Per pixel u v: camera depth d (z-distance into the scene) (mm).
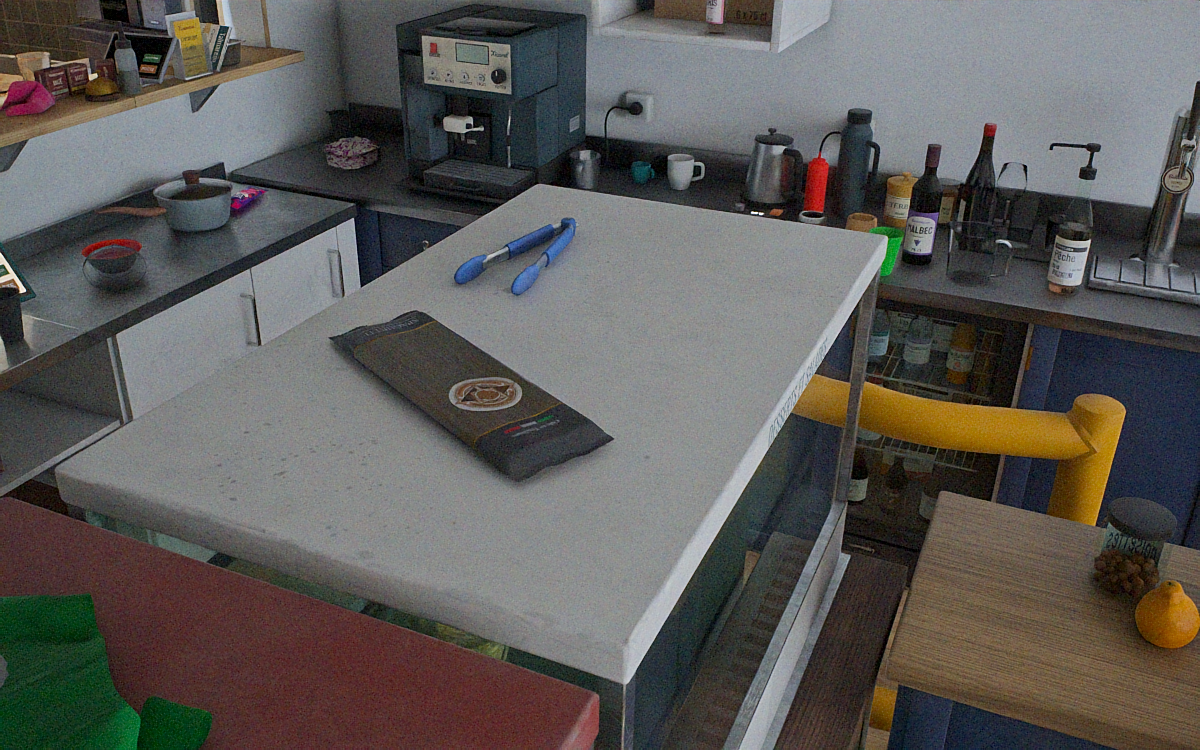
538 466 917
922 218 2727
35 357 2312
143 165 3122
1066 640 1329
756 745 1323
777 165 3070
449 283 1302
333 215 3147
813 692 1455
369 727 671
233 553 874
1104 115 2907
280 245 2961
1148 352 2507
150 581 794
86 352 2569
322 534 847
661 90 3392
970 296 2611
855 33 3085
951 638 1330
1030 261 2820
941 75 3036
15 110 2683
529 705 688
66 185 2896
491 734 667
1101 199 2996
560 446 939
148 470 927
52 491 2724
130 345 2563
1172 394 2529
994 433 1826
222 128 3378
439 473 926
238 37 3498
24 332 2414
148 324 2601
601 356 1131
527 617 766
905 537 3005
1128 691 1252
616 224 1499
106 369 2564
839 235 1467
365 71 3819
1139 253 2853
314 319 1204
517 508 881
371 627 752
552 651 768
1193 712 1223
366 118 3877
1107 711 1224
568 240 1406
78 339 2406
